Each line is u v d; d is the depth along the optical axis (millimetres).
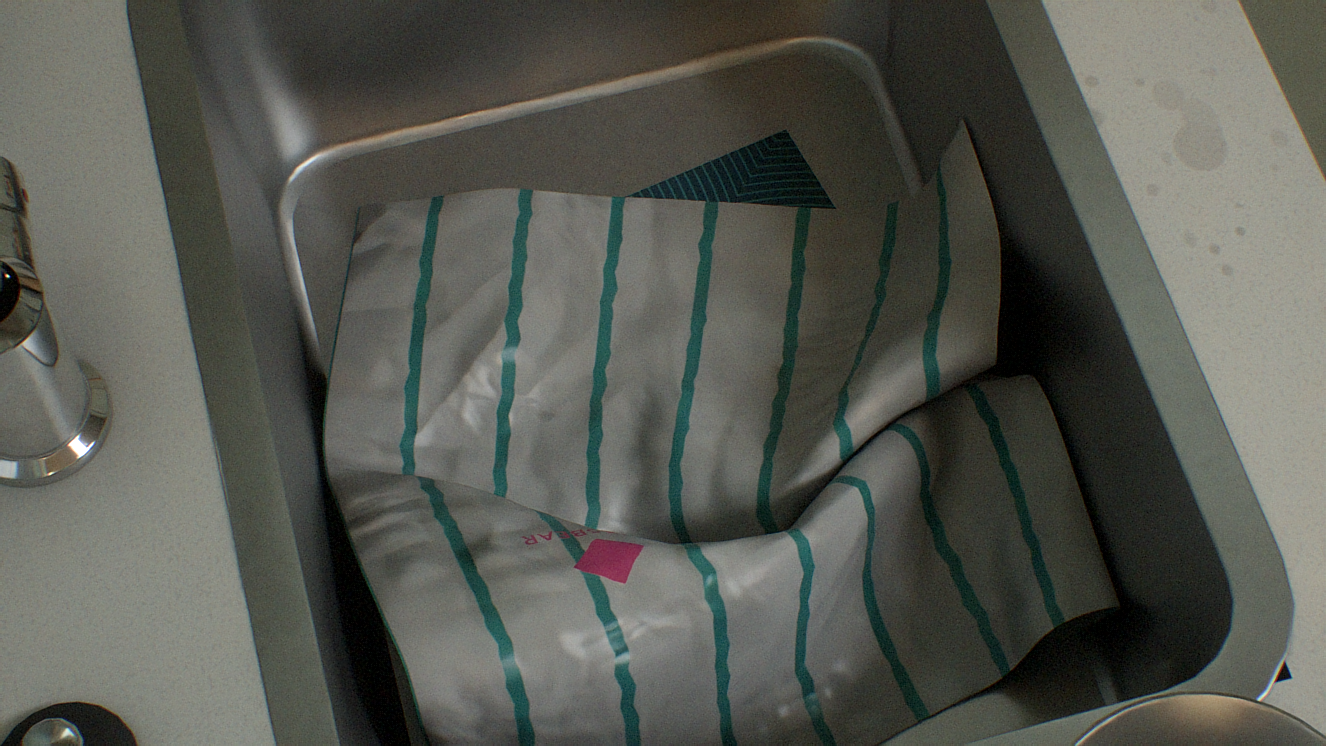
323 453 1028
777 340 1064
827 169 1131
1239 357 910
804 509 1007
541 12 1112
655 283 1084
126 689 862
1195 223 938
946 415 1018
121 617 876
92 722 849
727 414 1038
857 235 1089
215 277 941
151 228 955
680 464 1026
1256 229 936
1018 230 1010
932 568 1017
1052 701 1002
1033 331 1017
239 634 871
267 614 872
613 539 953
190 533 891
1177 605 920
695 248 1092
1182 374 905
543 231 1090
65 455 899
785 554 951
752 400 1042
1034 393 1011
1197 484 884
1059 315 982
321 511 989
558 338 1065
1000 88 996
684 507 1021
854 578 992
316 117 1127
